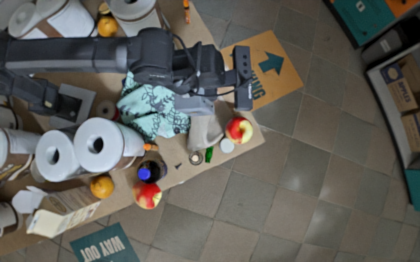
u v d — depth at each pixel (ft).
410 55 3.819
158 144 2.094
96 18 2.241
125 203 2.034
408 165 4.140
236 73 1.265
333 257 4.273
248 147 2.094
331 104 4.645
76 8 1.702
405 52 3.090
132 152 1.609
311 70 4.722
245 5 4.888
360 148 4.539
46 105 1.614
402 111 4.280
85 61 0.863
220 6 4.879
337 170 4.489
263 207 4.411
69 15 1.669
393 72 3.952
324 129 4.583
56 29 1.720
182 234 4.351
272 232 4.353
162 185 2.055
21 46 0.780
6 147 1.381
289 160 4.512
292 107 4.628
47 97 1.621
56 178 1.332
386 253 4.244
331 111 4.626
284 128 4.580
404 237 4.278
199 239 4.340
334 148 4.539
